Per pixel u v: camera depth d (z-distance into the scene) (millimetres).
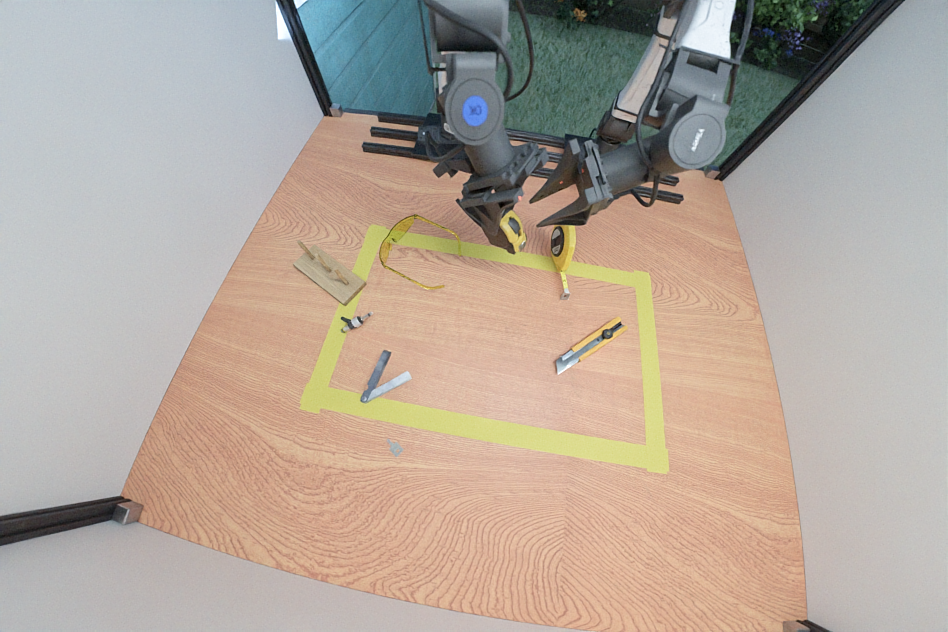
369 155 721
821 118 476
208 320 531
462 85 218
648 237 650
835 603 340
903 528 289
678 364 532
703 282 608
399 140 747
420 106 1950
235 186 550
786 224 546
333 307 551
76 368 335
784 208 553
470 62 207
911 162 330
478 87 220
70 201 300
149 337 434
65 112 271
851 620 313
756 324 573
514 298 573
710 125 242
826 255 459
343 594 366
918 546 269
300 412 474
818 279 470
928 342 302
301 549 399
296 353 513
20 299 267
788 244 537
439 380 505
